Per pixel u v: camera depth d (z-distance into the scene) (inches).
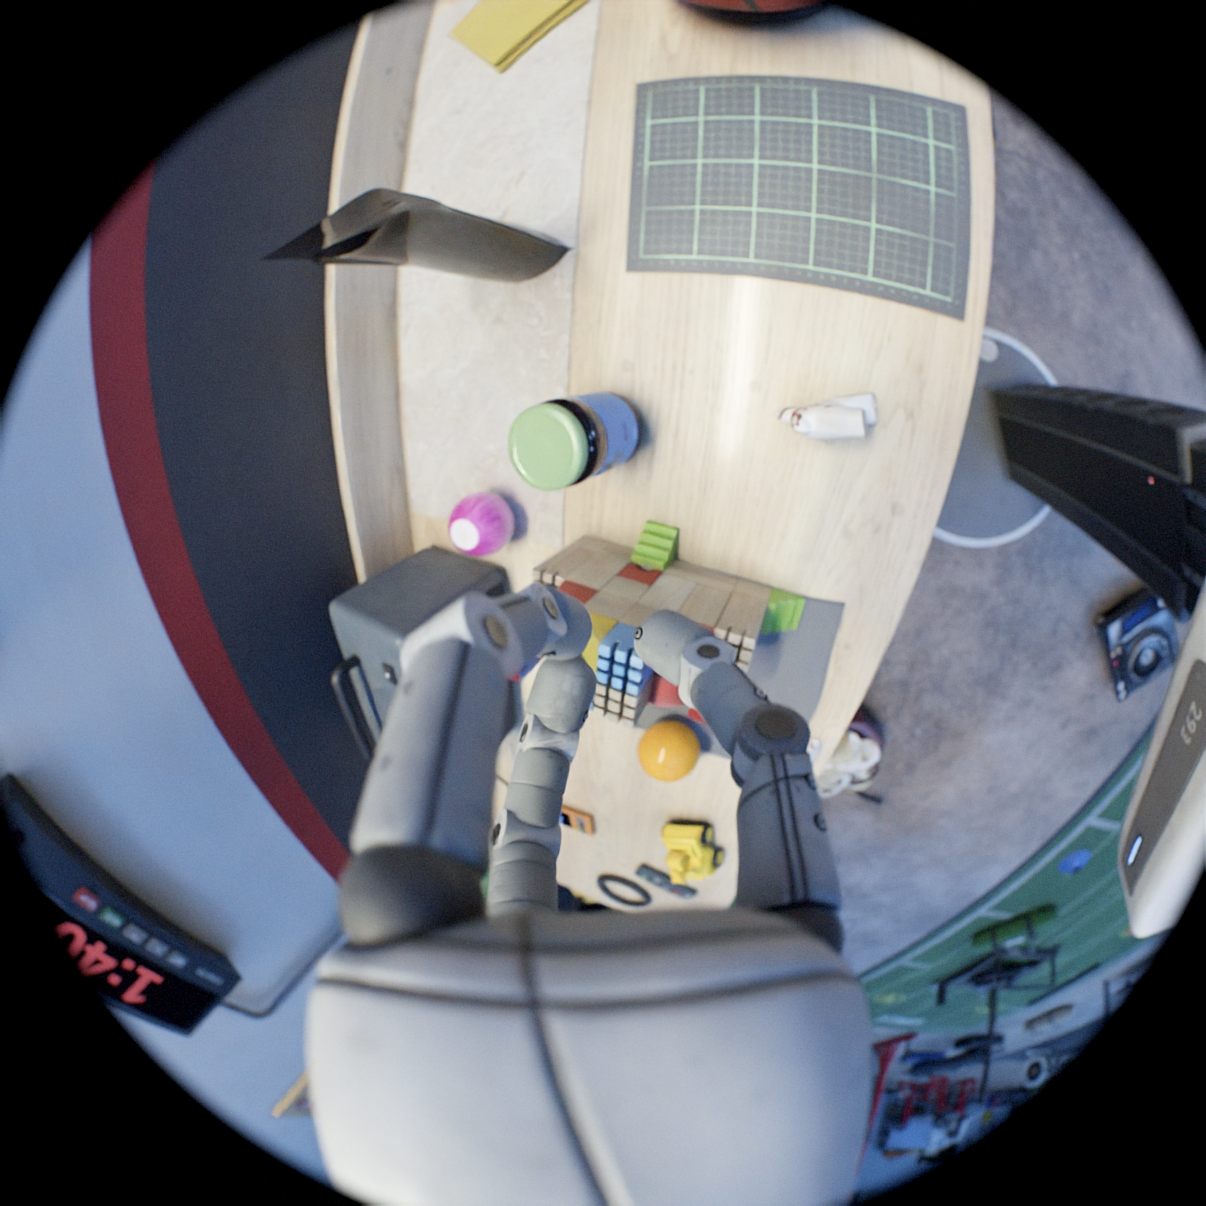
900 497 13.19
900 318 10.37
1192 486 6.30
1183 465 6.44
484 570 21.88
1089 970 51.35
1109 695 35.76
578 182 11.82
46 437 5.65
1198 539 6.48
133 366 8.05
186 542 12.71
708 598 15.73
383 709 20.72
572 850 35.31
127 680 10.86
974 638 44.15
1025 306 25.18
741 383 13.85
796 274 11.05
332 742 23.25
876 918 76.30
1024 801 48.55
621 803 28.36
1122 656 31.14
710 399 14.59
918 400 11.40
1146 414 8.29
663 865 30.45
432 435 20.49
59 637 7.66
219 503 13.76
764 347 12.89
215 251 8.77
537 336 15.85
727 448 15.21
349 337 16.07
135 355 7.93
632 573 16.72
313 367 15.72
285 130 7.66
